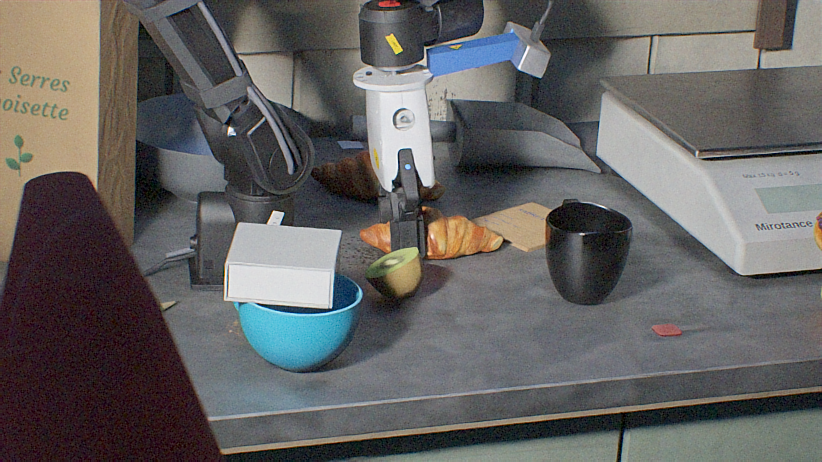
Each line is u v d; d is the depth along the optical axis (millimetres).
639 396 2069
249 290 1984
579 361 2079
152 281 2180
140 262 2219
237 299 1984
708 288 2253
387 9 2184
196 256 2189
